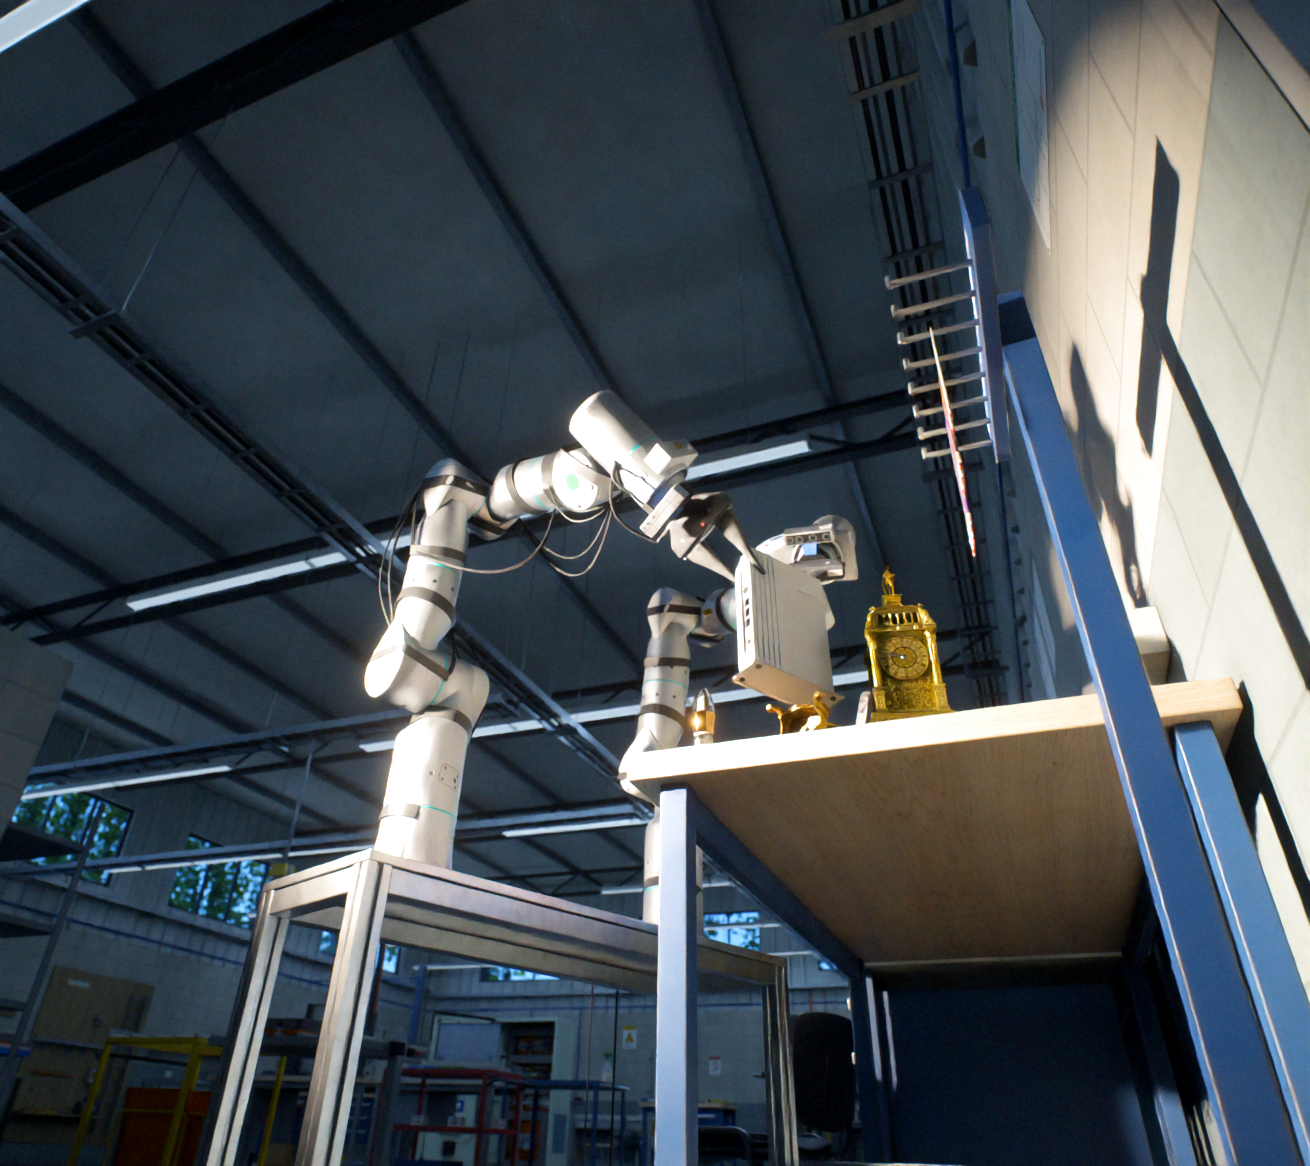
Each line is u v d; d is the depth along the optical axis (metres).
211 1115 1.236
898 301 5.582
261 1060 13.732
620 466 1.397
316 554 5.196
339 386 6.368
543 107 4.612
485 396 6.410
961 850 1.453
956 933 1.969
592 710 6.857
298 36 4.159
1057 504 0.912
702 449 6.575
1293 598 0.800
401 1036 4.862
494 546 7.992
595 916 1.477
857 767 1.163
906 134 4.669
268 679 10.331
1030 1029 2.172
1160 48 0.850
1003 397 1.117
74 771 7.281
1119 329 1.243
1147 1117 3.051
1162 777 0.741
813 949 12.635
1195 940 0.674
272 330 5.944
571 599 8.518
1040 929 1.913
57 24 4.322
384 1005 16.588
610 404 1.413
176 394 3.650
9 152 4.903
